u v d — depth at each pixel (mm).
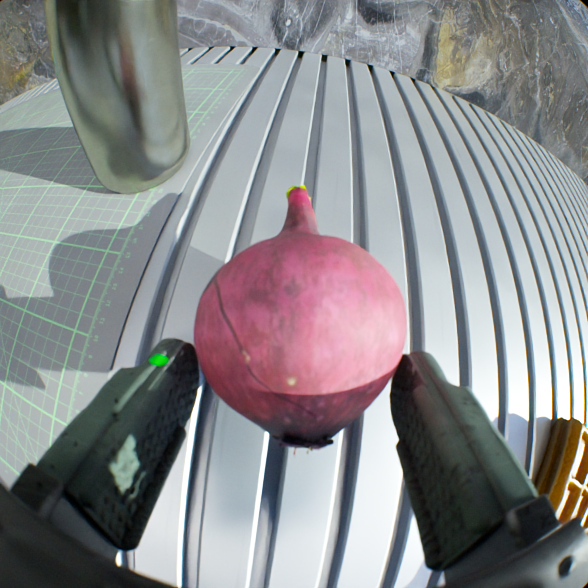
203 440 125
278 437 86
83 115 98
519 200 221
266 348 69
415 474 66
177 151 155
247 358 71
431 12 202
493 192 215
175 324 135
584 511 66
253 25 270
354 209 194
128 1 53
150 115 118
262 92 235
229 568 87
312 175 204
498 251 183
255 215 169
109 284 137
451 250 182
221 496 104
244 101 236
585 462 89
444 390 68
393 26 244
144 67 92
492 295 171
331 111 230
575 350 156
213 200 169
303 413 73
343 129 218
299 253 78
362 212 186
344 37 278
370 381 74
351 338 69
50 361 114
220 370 77
